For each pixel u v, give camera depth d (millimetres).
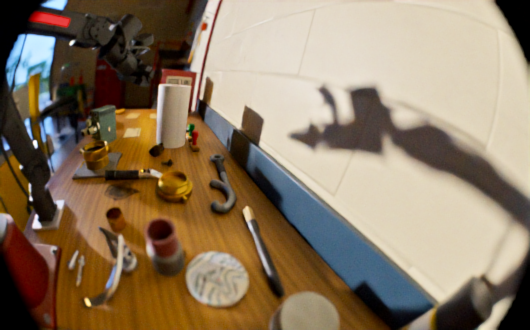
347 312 203
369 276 223
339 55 274
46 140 818
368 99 243
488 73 60
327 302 180
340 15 247
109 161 383
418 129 179
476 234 93
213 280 217
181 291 190
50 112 877
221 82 815
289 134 416
